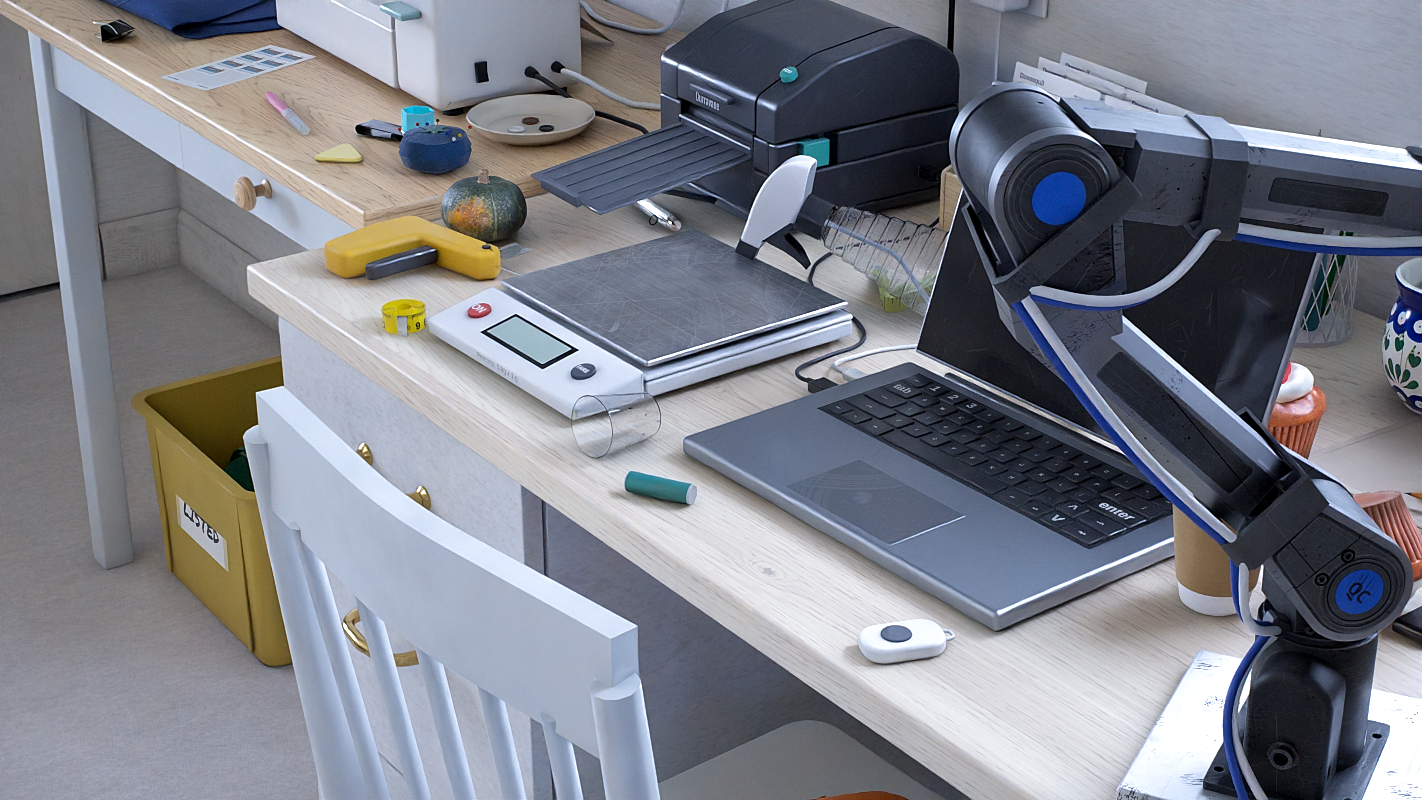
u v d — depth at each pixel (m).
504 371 1.794
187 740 2.709
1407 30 1.840
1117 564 1.514
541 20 2.356
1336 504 1.258
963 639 1.458
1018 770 1.329
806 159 1.897
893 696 1.399
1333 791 1.277
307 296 1.960
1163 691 1.403
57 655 2.878
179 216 3.999
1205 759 1.314
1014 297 1.125
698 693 1.932
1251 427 1.282
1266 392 1.560
